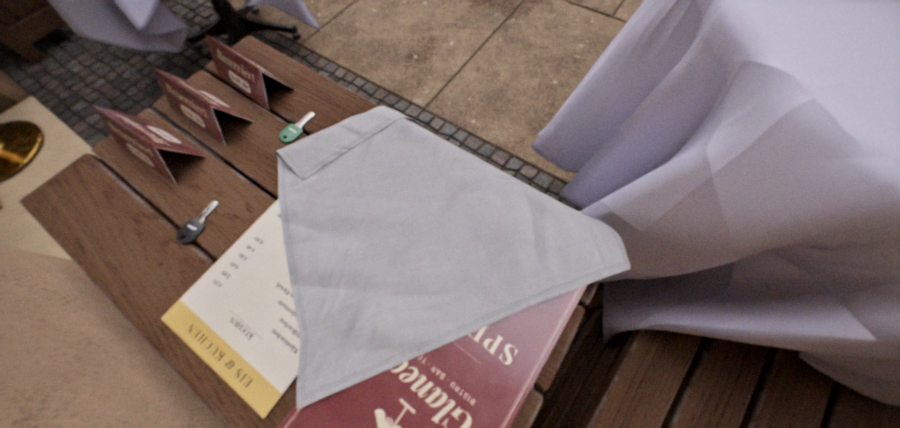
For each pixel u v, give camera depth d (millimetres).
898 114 195
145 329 286
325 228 320
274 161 363
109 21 929
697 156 254
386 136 369
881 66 215
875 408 376
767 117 217
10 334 279
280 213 329
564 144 539
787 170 214
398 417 231
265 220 327
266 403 255
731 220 254
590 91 449
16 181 1079
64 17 900
